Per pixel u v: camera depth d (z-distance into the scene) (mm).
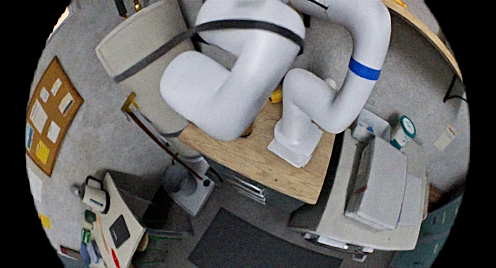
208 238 1088
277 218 1125
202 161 1072
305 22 407
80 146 487
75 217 376
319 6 128
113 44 297
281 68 124
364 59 122
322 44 453
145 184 1133
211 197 1303
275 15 93
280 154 483
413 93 301
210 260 968
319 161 457
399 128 371
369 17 79
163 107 639
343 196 396
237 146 534
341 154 474
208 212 1227
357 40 116
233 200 1264
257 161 493
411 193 294
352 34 122
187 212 1242
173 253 1009
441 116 193
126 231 485
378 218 248
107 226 500
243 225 1127
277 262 904
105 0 213
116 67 386
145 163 1092
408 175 332
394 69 315
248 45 108
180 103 144
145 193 1148
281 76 139
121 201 596
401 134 361
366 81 142
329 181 490
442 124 200
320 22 378
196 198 1276
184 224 1178
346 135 509
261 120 580
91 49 357
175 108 152
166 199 1332
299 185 428
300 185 428
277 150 485
